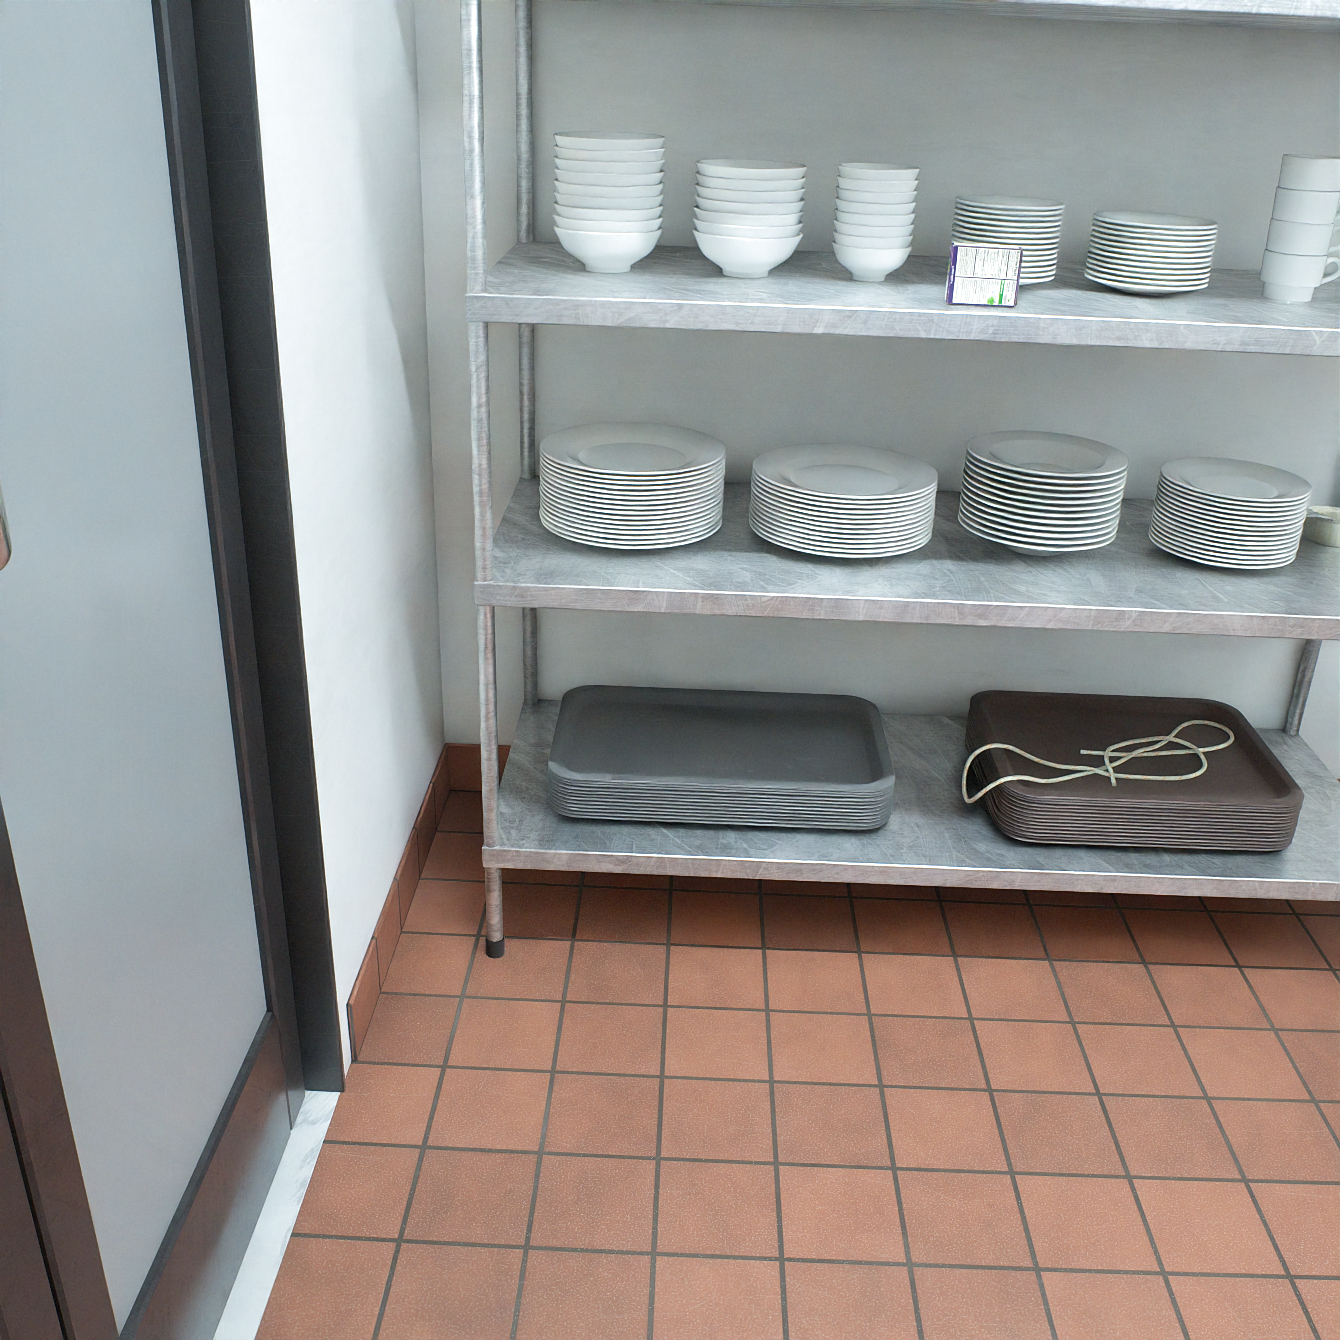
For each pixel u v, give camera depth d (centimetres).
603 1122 174.9
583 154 171.8
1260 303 177.4
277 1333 144.3
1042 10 165.8
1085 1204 164.3
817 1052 188.5
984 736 213.4
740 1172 167.8
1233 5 147.5
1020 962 208.6
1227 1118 178.4
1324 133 199.0
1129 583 186.8
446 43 197.8
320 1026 173.4
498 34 197.1
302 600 152.3
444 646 239.5
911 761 225.4
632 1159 169.2
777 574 185.7
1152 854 201.0
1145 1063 188.0
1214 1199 165.4
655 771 205.9
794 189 175.4
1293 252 177.0
